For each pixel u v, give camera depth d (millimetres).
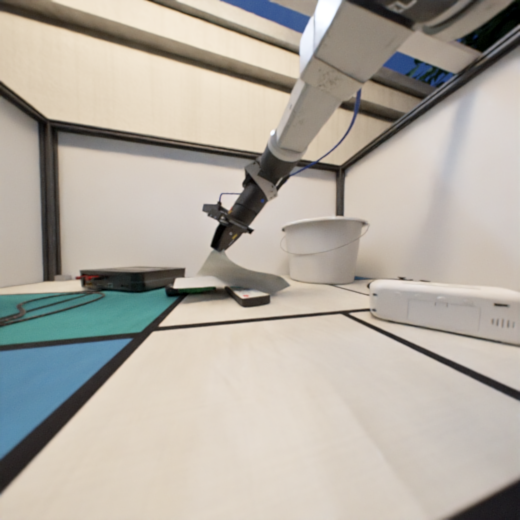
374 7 90
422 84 1111
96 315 232
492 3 75
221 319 219
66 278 552
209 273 456
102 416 86
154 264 633
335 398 97
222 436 76
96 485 60
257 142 918
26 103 465
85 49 710
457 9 80
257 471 64
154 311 250
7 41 646
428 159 470
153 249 631
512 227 334
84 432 78
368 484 60
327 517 53
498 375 117
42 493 58
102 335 173
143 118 773
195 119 832
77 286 455
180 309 260
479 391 103
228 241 331
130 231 611
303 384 108
